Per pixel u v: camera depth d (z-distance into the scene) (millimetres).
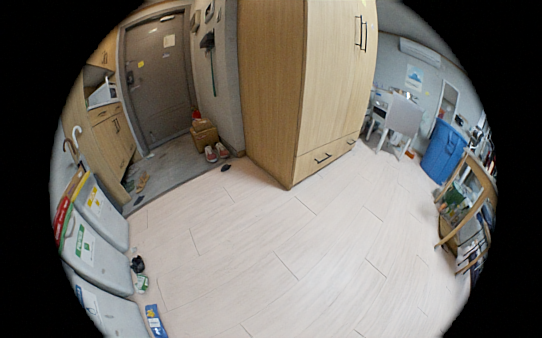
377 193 838
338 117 694
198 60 915
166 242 559
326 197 815
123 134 769
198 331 276
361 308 344
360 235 614
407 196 807
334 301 395
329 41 308
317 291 438
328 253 561
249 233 643
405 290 328
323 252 566
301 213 732
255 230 656
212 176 955
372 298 364
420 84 864
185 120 1580
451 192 557
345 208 750
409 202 758
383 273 440
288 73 426
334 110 625
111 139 529
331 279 470
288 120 573
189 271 474
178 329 252
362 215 707
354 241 593
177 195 811
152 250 506
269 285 466
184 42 746
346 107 688
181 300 364
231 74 659
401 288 346
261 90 603
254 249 583
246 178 938
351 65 471
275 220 700
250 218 706
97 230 248
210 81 894
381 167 1096
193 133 1132
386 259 489
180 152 1285
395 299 317
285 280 481
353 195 826
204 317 333
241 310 381
